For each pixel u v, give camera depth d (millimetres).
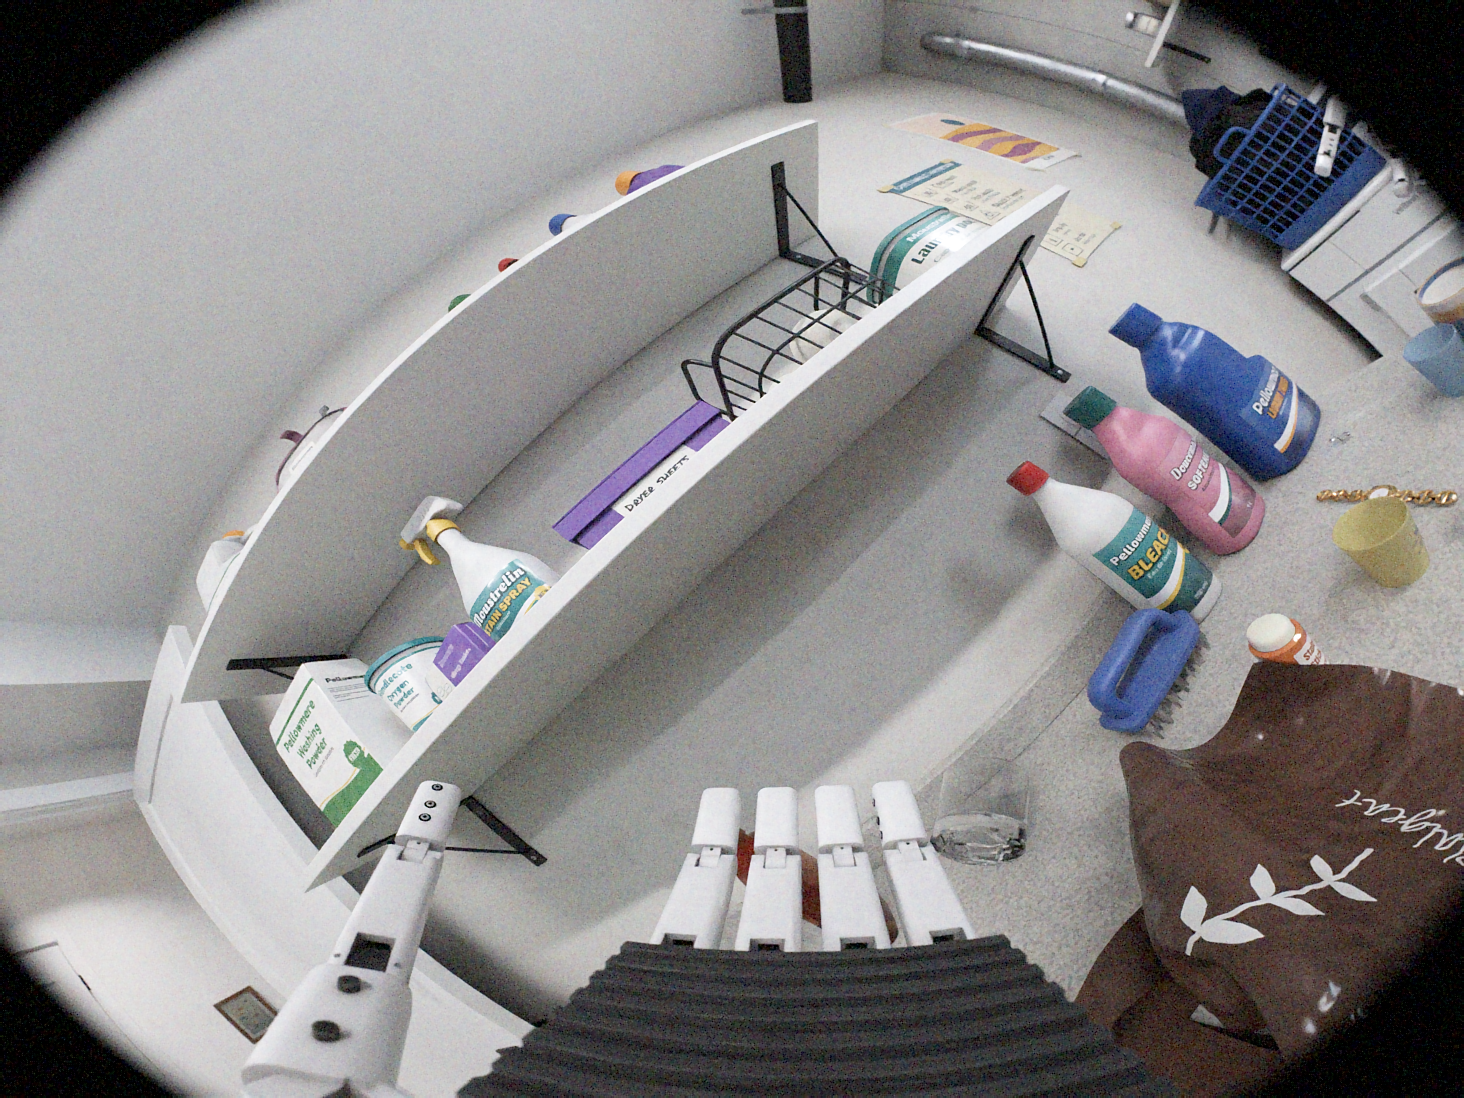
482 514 553
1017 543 439
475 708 268
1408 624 89
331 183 399
